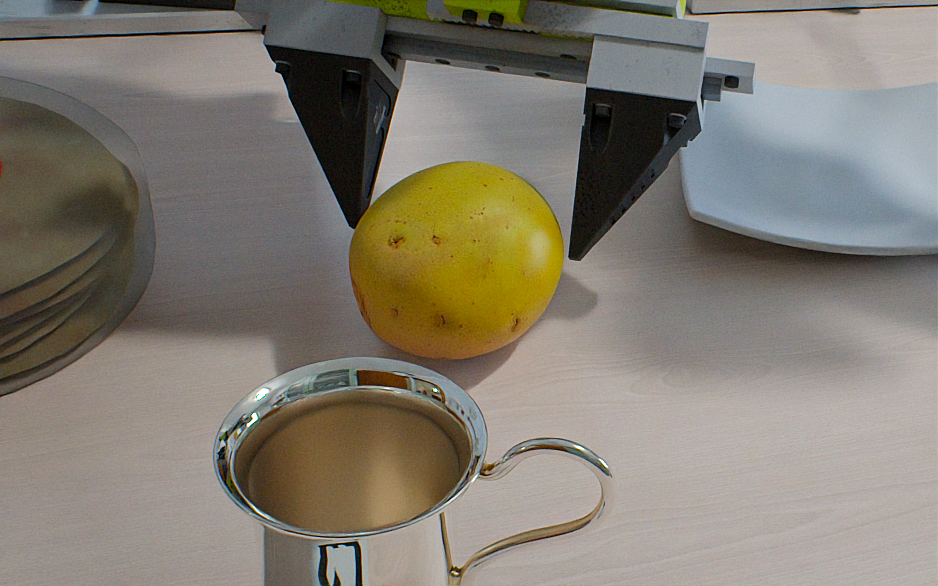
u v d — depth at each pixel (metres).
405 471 0.378
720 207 0.572
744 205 0.585
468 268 0.451
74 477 0.414
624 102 0.476
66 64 0.635
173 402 0.448
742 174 0.613
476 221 0.456
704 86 0.490
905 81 0.738
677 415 0.475
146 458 0.425
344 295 0.510
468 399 0.356
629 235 0.570
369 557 0.325
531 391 0.476
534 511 0.426
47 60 0.636
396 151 0.605
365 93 0.484
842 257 0.577
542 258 0.469
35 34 0.651
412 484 0.380
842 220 0.589
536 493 0.433
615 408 0.474
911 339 0.532
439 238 0.450
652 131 0.477
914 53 0.772
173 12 0.670
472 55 0.496
